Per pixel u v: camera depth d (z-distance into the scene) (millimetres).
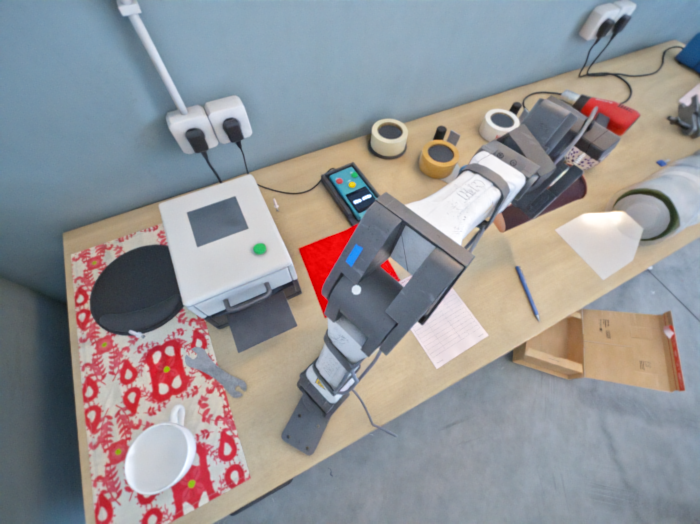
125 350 609
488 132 913
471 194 284
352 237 253
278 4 554
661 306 1679
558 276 725
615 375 1322
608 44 1025
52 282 850
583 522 1217
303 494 1230
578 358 1448
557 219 806
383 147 855
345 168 829
